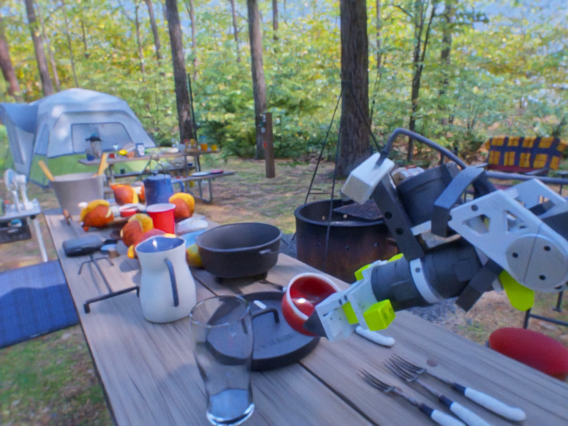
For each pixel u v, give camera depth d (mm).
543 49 35138
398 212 363
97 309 789
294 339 631
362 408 490
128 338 676
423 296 366
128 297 837
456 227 319
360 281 410
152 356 621
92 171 7862
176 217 1388
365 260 2475
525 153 3439
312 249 2577
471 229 313
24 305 2107
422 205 356
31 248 3574
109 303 813
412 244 369
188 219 1306
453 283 345
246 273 829
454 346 611
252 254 816
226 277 834
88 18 32303
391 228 373
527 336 1498
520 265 278
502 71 41149
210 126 13718
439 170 352
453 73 6625
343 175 6671
